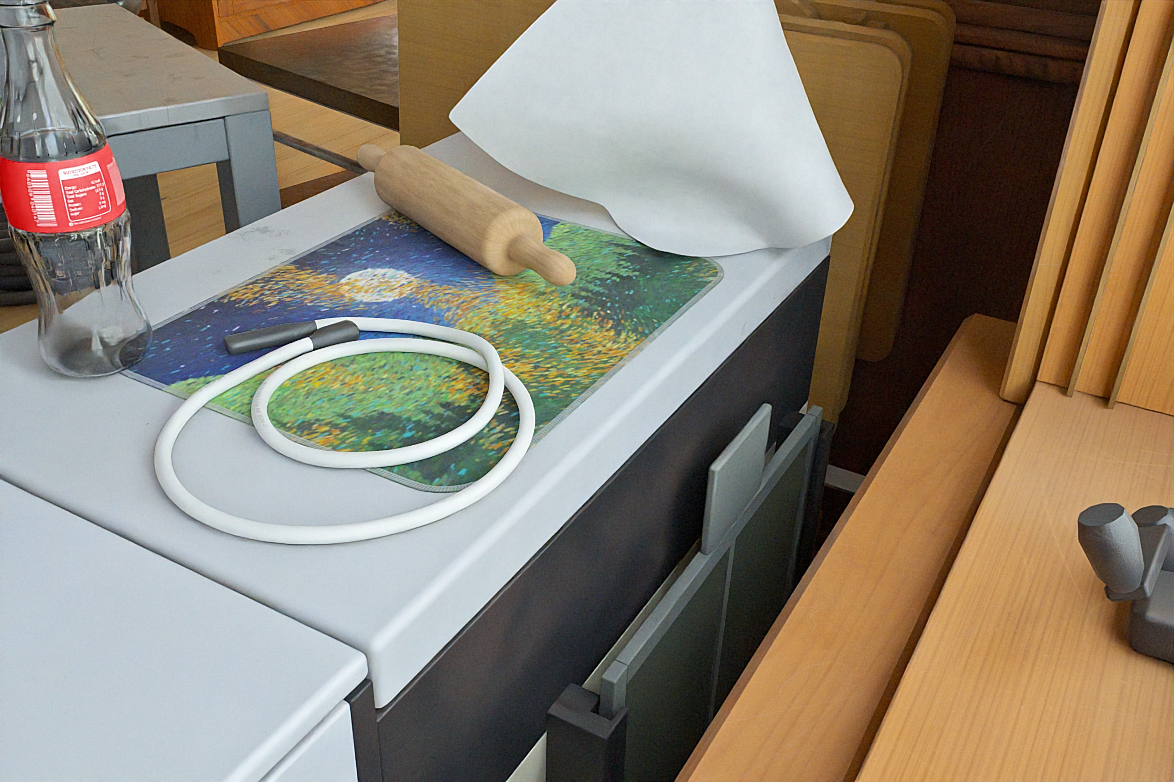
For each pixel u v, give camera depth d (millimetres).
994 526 502
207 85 922
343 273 651
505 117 668
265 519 452
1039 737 396
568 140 670
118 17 1114
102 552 431
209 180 2601
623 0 642
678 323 612
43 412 514
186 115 883
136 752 349
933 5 1015
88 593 410
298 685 375
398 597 414
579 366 565
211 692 371
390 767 427
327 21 3988
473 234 638
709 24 637
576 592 543
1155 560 412
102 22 1094
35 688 370
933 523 538
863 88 877
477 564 442
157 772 342
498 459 492
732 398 677
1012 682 419
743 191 667
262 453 492
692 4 637
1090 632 444
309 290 630
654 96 643
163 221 1261
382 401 530
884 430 1325
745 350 673
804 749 416
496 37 1025
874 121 883
